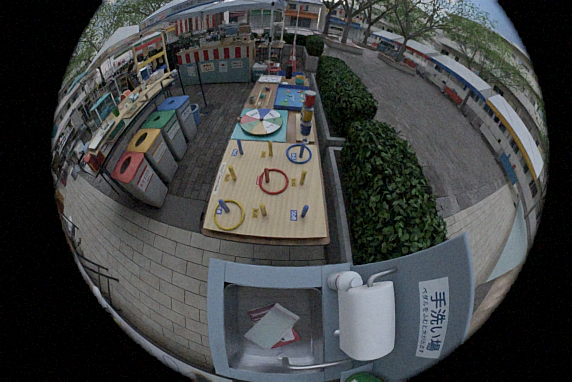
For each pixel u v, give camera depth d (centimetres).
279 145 91.2
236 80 300.2
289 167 81.6
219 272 36.2
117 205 91.5
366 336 11.2
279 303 40.5
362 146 87.5
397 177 68.9
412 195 61.4
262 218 61.7
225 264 38.7
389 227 54.5
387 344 8.3
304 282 38.5
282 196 70.0
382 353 6.8
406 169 74.9
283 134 100.7
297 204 68.3
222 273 36.2
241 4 318.4
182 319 47.8
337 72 156.4
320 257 113.5
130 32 155.2
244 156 82.5
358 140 92.7
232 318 29.5
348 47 790.1
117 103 239.8
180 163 154.4
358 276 31.1
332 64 187.6
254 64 296.7
